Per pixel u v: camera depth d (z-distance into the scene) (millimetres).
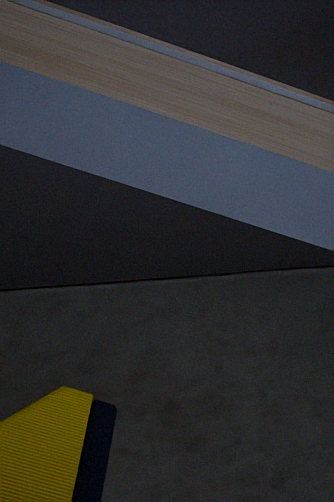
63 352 321
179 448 287
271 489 273
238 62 289
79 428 74
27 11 180
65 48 175
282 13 280
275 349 311
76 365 316
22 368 318
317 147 178
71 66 169
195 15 281
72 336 326
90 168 175
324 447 281
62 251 333
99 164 174
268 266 335
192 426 293
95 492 70
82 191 318
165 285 338
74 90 166
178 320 325
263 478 276
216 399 299
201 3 278
